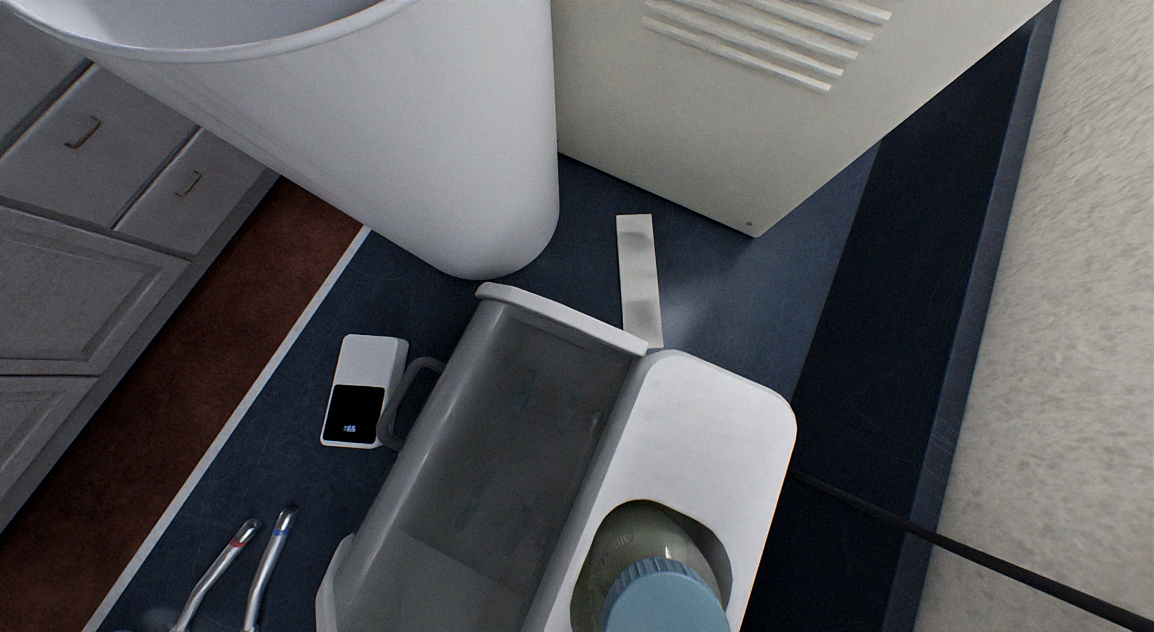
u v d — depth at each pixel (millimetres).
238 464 361
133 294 1112
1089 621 139
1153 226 175
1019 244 234
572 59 291
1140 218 181
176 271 1185
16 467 1037
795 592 255
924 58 183
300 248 1349
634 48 256
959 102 332
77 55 821
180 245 1163
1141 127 199
